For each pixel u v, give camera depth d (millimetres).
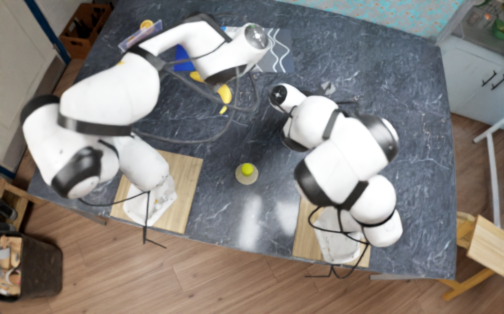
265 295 1832
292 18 1566
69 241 1880
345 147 552
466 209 2090
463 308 1809
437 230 1178
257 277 1872
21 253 1421
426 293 1853
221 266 1888
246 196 1203
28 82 1970
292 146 811
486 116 2216
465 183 2170
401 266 1120
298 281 1872
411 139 1333
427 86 1454
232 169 1241
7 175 1927
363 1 1485
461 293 1850
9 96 1807
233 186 1215
